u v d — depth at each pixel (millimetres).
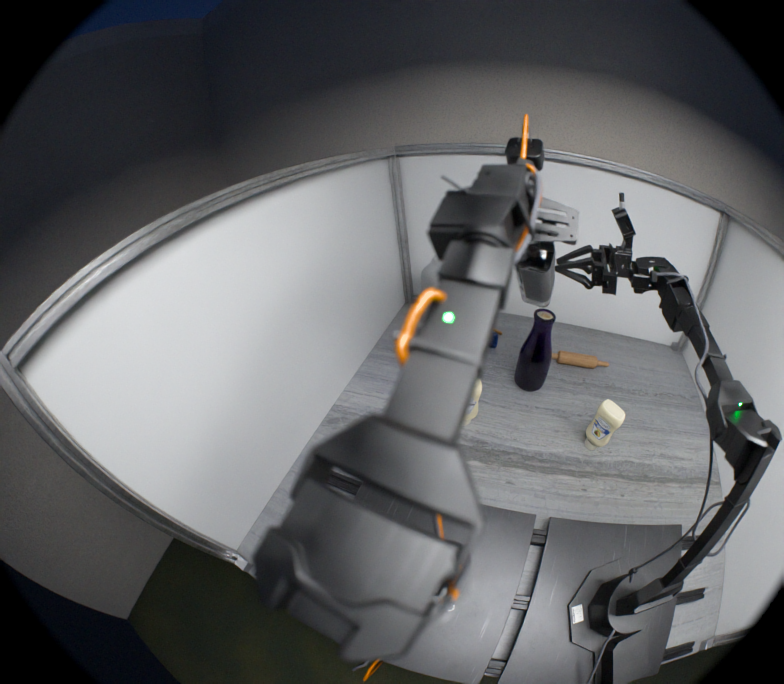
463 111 769
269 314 538
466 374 151
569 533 419
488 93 688
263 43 687
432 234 211
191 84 787
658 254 646
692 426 524
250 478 533
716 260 496
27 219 300
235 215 406
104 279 222
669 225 567
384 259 960
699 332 237
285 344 597
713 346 217
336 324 769
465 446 668
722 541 229
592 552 371
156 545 1025
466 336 162
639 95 426
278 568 108
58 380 168
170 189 997
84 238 634
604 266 376
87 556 526
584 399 709
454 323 168
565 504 500
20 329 100
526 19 412
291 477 644
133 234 231
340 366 824
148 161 810
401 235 1016
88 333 211
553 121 666
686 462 455
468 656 269
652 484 457
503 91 662
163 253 302
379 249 914
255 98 920
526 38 474
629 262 365
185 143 961
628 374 742
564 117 637
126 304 262
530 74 576
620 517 430
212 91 909
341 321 789
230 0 446
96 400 226
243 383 499
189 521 372
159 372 328
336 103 878
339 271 735
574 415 677
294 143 1058
